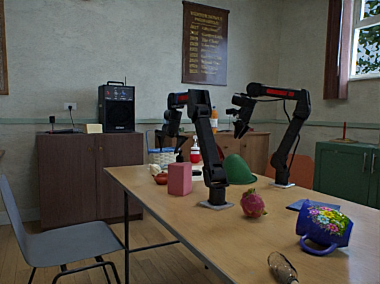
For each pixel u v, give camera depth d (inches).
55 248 51.46
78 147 96.43
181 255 84.20
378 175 96.76
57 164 94.02
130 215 109.51
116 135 101.87
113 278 72.09
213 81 138.31
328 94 125.46
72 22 108.06
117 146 102.47
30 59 103.15
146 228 103.29
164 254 84.64
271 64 154.75
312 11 137.04
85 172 98.38
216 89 140.52
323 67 132.97
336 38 121.60
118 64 117.57
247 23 144.62
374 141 114.00
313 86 138.19
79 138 96.26
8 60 100.15
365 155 98.83
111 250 50.41
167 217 36.46
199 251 27.72
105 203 102.77
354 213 39.06
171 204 41.62
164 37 125.34
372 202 98.86
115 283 70.01
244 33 144.45
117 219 107.32
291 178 81.86
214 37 135.89
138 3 118.55
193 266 78.29
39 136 90.69
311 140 140.41
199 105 44.32
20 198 106.61
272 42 153.39
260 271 24.32
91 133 100.78
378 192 97.26
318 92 135.86
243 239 30.45
